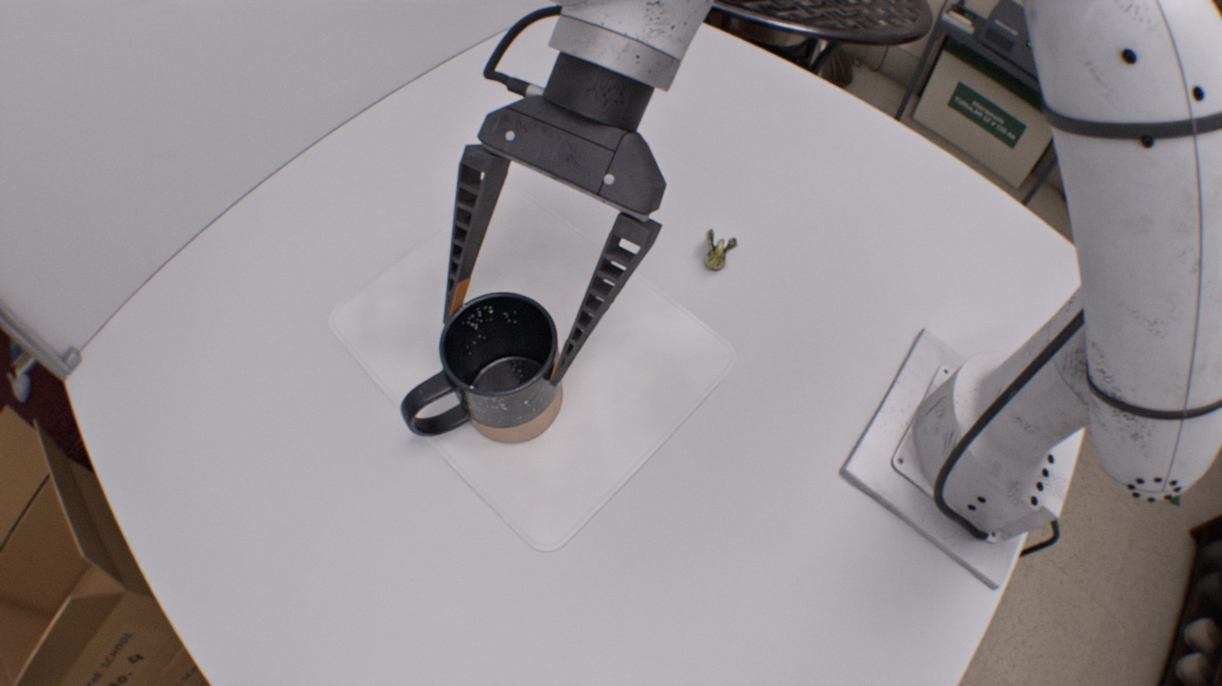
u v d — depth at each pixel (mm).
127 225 467
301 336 500
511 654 379
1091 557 1103
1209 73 75
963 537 417
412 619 386
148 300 515
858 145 667
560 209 584
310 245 554
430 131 645
